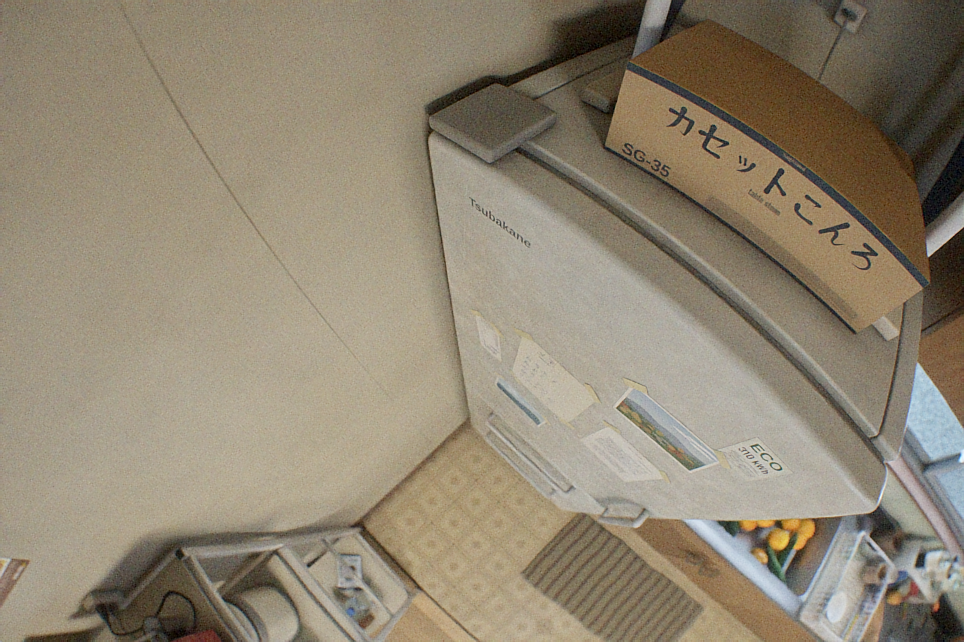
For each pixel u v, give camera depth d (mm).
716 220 341
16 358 182
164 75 181
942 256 341
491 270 516
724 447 367
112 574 435
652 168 354
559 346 521
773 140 241
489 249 478
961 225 193
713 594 1379
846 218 229
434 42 344
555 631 1504
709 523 1005
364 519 1737
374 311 639
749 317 309
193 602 509
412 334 809
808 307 301
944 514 654
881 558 790
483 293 593
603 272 342
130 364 309
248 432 569
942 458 659
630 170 366
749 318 309
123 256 244
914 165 399
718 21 539
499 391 954
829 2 339
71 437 272
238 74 228
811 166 232
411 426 1266
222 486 599
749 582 927
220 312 381
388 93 357
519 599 1579
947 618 624
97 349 264
